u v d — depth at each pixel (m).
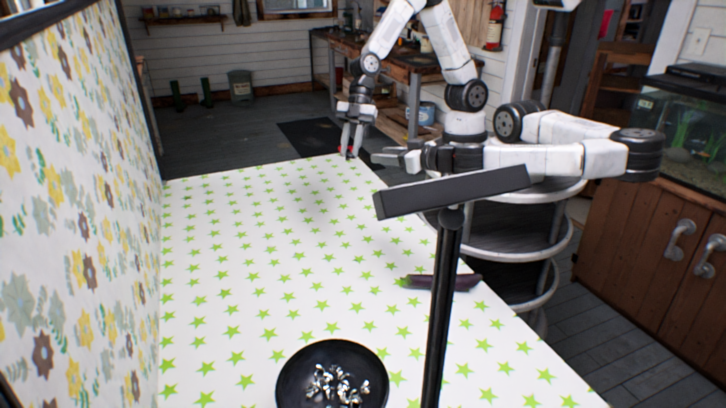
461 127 1.488
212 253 1.302
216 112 4.881
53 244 0.485
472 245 1.410
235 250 1.316
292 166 1.870
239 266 1.245
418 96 3.097
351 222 1.461
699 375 1.745
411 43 3.641
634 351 1.854
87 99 0.777
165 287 1.163
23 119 0.471
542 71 3.635
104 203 0.750
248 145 3.982
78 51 0.781
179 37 4.798
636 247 1.850
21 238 0.410
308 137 4.157
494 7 2.863
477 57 3.244
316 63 5.585
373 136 4.199
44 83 0.563
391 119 3.969
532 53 2.860
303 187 1.692
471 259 1.713
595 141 0.899
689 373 1.754
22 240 0.411
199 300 1.118
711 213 1.549
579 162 0.870
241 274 1.213
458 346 0.984
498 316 1.069
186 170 3.491
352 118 1.179
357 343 0.836
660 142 0.848
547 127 1.105
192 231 1.409
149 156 1.499
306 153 3.801
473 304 1.107
